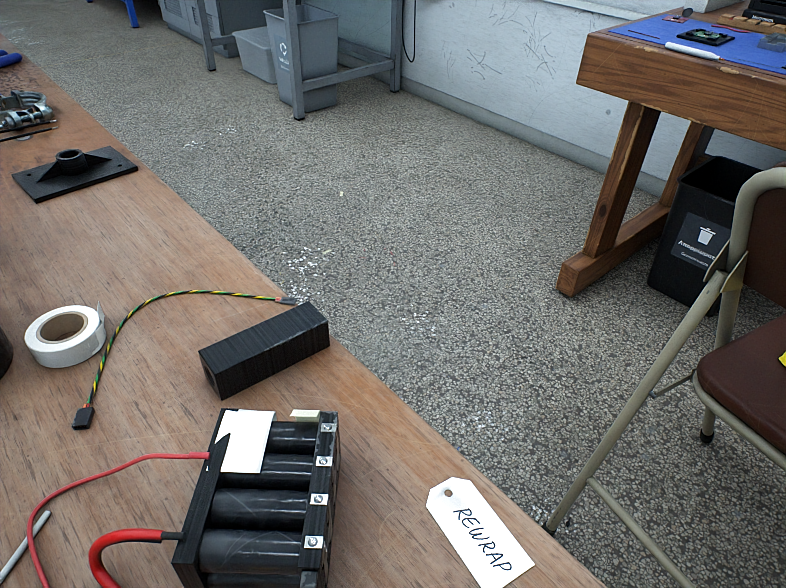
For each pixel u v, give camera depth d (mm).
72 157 636
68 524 325
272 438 323
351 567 309
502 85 2451
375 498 342
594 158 2244
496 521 331
